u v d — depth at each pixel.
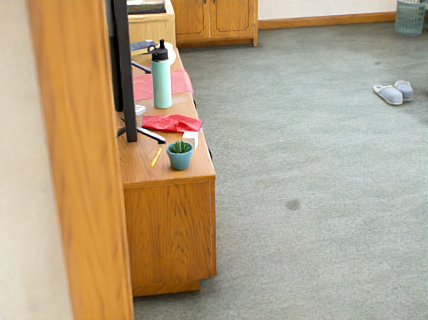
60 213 0.690
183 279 2.873
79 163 0.671
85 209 0.697
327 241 3.215
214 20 5.149
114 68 2.707
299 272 3.027
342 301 2.866
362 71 4.892
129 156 2.764
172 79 3.397
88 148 0.666
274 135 4.100
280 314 2.804
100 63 0.629
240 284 2.964
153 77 3.067
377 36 5.479
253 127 4.189
